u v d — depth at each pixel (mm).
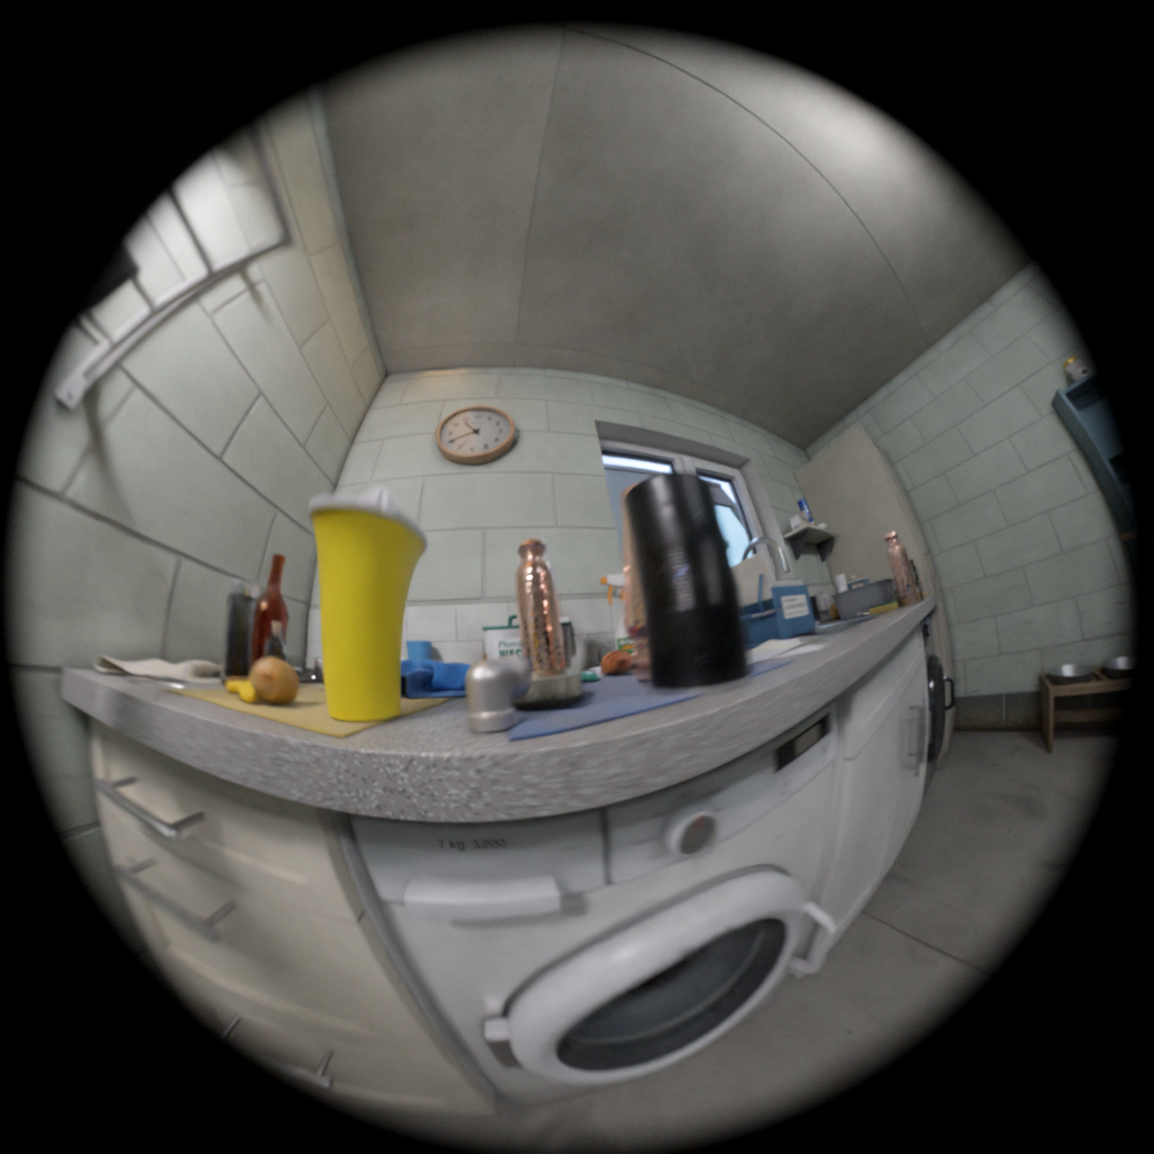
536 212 343
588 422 1007
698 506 217
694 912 127
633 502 254
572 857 150
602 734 131
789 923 114
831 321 546
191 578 190
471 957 96
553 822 158
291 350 302
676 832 155
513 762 110
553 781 111
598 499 904
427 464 802
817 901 153
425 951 88
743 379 1077
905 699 290
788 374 958
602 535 869
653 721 142
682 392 1242
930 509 686
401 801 91
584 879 145
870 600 609
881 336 468
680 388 1214
